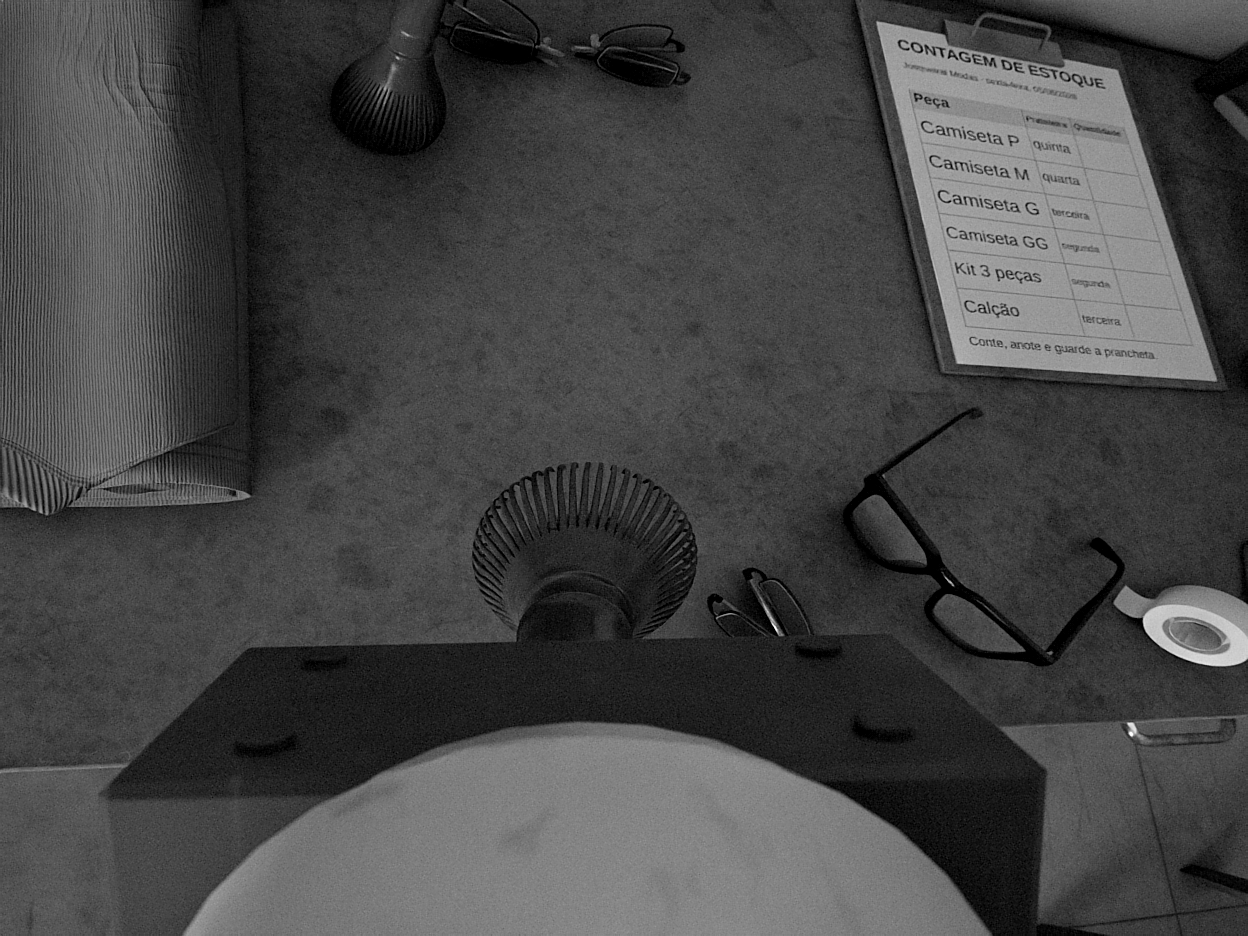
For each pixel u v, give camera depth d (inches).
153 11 18.04
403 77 19.91
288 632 17.62
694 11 26.27
